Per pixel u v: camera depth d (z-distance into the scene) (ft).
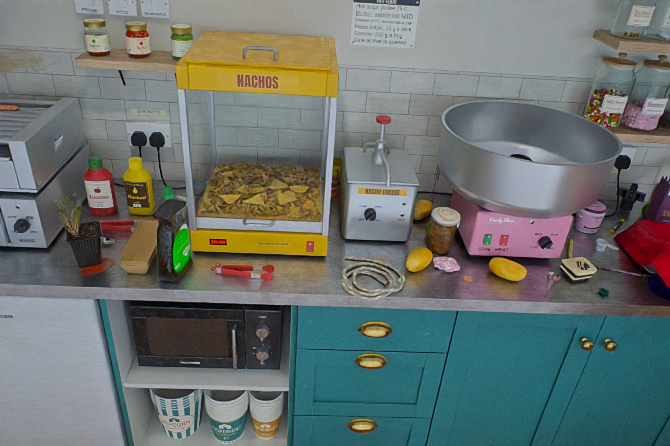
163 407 6.066
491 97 6.064
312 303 4.850
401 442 6.064
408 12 5.587
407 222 5.460
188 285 4.798
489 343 5.309
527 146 6.055
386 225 5.472
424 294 4.901
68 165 5.464
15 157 4.668
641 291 5.154
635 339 5.331
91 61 5.287
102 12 5.443
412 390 5.629
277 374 5.814
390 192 5.274
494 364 5.461
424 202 6.059
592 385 5.621
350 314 5.035
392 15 5.598
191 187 4.826
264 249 5.192
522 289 5.061
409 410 5.751
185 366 5.742
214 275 4.947
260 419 6.261
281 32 5.667
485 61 5.879
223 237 5.109
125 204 5.945
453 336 5.212
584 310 4.975
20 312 4.973
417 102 6.073
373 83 5.947
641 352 5.426
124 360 5.569
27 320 5.024
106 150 6.277
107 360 5.380
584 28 5.725
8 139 4.782
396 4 5.543
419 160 6.446
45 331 5.100
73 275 4.817
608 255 5.670
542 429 5.969
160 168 6.191
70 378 5.430
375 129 6.227
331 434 5.962
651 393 5.747
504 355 5.399
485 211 5.141
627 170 6.586
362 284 4.971
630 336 5.308
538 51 5.838
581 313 4.993
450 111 5.566
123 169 6.408
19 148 4.626
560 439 6.067
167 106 6.023
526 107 5.885
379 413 5.764
